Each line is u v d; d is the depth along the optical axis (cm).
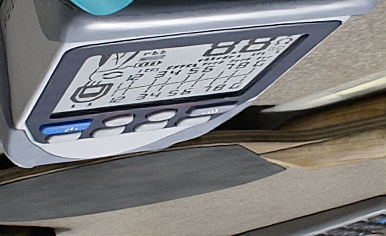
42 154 34.0
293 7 24.4
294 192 75.2
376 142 49.9
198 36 25.2
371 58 45.0
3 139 32.0
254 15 24.2
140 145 35.1
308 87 47.5
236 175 56.0
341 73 46.4
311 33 26.8
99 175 49.3
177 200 68.5
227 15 24.0
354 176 73.9
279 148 50.6
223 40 25.9
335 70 45.7
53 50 24.8
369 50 43.8
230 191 69.4
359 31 40.9
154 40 24.8
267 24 25.5
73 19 22.7
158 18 23.4
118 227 74.0
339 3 24.8
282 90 47.1
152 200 60.0
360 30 40.8
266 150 50.5
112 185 52.7
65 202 55.6
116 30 23.2
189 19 23.7
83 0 17.9
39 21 24.5
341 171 70.8
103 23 22.8
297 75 45.2
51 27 23.6
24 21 27.2
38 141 31.5
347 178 74.1
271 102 48.8
